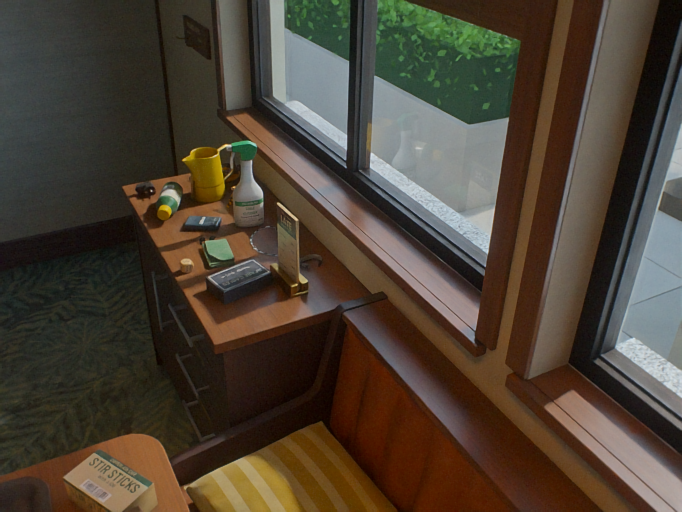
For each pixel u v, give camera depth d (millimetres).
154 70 3150
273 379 1732
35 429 2376
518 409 1330
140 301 3048
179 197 2129
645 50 1001
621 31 957
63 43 2907
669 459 1115
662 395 1181
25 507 1226
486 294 1311
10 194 3102
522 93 1094
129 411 2463
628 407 1203
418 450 1417
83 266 3285
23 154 3046
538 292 1174
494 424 1337
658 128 1032
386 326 1601
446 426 1330
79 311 2973
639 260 1185
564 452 1235
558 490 1202
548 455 1279
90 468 1235
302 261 1897
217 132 2672
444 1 1273
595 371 1257
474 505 1261
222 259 1865
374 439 1565
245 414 1743
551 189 1087
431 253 1662
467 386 1430
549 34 1021
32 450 2294
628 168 1082
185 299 1755
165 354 2444
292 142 2251
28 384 2570
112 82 3085
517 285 1243
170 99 3220
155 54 3118
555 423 1191
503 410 1377
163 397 2529
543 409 1213
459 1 1232
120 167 3295
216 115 2631
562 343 1277
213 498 1497
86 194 3277
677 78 990
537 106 1081
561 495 1193
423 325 1585
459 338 1404
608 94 1007
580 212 1111
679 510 1028
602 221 1153
